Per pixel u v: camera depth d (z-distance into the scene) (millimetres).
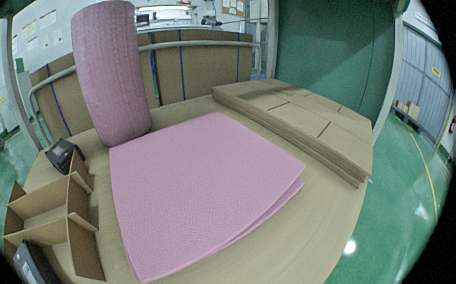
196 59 628
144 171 200
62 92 339
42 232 56
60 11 819
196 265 117
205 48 621
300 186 189
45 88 275
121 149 242
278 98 437
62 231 86
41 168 198
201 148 248
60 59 278
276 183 178
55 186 130
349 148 210
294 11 494
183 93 681
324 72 516
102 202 177
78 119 428
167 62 566
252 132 287
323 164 243
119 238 133
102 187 204
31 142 219
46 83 259
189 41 527
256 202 157
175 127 307
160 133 288
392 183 262
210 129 298
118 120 273
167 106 506
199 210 151
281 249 125
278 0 529
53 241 70
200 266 116
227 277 103
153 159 223
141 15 1773
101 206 170
